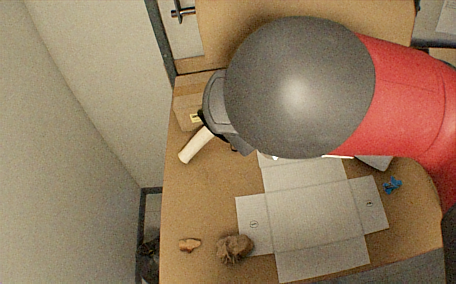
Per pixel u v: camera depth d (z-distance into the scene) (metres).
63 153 0.970
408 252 0.634
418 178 0.760
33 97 0.788
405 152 0.169
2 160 0.614
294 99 0.135
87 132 1.180
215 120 0.259
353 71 0.134
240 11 0.575
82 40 0.866
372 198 0.745
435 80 0.144
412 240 0.652
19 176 0.689
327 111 0.137
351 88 0.135
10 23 0.615
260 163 0.855
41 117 0.837
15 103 0.688
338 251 0.672
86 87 1.054
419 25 0.866
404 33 0.600
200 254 0.712
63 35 0.829
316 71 0.131
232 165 0.865
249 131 0.166
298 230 0.722
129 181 1.610
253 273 0.669
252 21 0.591
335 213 0.736
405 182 0.760
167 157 0.906
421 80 0.143
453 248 0.123
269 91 0.137
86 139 1.166
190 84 0.920
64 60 0.922
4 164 0.622
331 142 0.149
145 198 1.798
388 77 0.141
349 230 0.701
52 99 0.910
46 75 0.865
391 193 0.747
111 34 0.870
